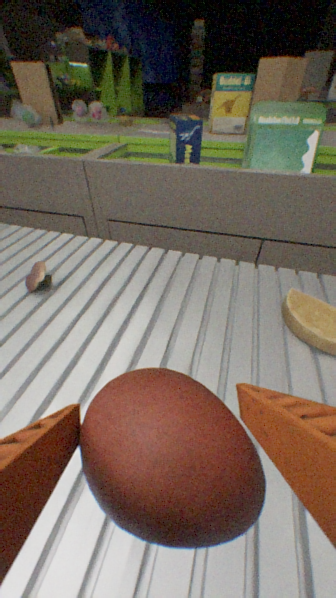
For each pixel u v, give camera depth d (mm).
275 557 183
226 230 565
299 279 455
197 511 71
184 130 495
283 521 198
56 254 505
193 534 73
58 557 183
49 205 646
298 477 60
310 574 178
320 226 506
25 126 816
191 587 180
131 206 586
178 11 15733
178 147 515
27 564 180
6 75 4582
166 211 572
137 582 175
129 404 84
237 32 8279
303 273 458
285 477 67
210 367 305
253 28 8127
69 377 294
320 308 346
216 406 91
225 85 628
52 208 650
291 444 62
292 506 205
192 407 85
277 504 206
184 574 177
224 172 484
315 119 522
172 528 72
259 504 81
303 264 570
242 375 297
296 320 335
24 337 340
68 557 183
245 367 306
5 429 250
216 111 665
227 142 625
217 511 73
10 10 4392
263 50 8400
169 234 610
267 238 552
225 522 74
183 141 508
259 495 82
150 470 72
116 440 78
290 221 514
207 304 410
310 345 346
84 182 576
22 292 413
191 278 450
